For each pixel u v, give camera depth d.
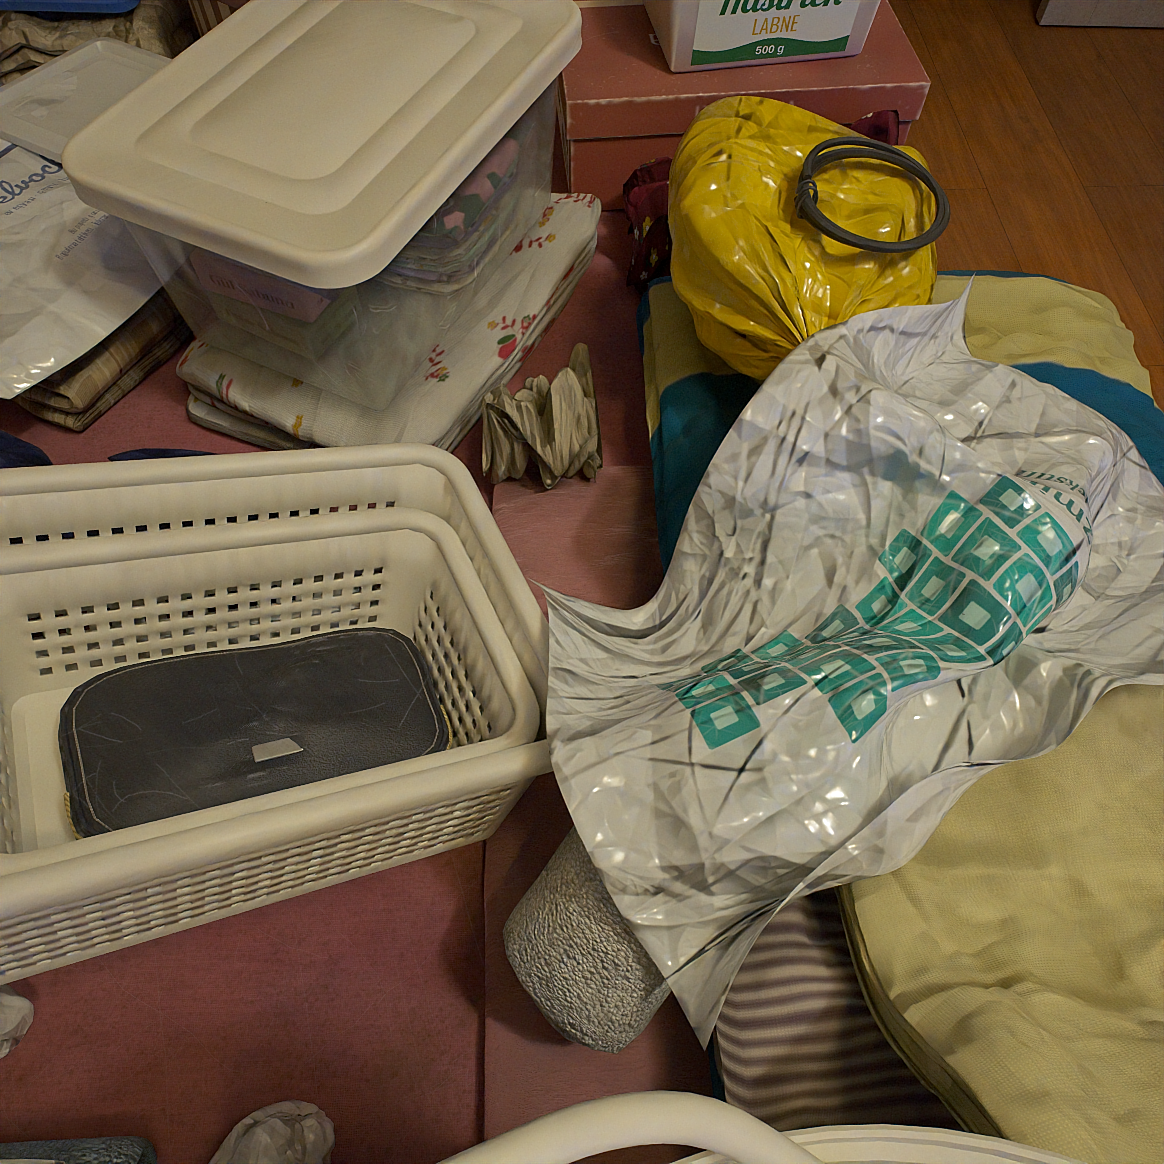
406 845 0.456
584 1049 0.455
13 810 0.423
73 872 0.318
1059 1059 0.306
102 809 0.413
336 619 0.542
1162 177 1.757
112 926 0.387
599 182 0.799
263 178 0.506
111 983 0.486
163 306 0.693
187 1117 0.454
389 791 0.374
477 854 0.523
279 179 0.505
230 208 0.493
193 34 0.926
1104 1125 0.268
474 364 0.658
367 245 0.476
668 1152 0.436
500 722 0.468
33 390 0.658
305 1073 0.466
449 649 0.513
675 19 0.705
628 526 0.616
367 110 0.539
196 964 0.492
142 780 0.420
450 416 0.637
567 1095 0.444
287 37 0.582
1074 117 1.861
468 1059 0.467
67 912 0.354
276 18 0.594
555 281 0.716
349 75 0.558
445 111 0.540
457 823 0.459
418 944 0.496
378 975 0.488
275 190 0.500
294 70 0.561
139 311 0.682
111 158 0.516
